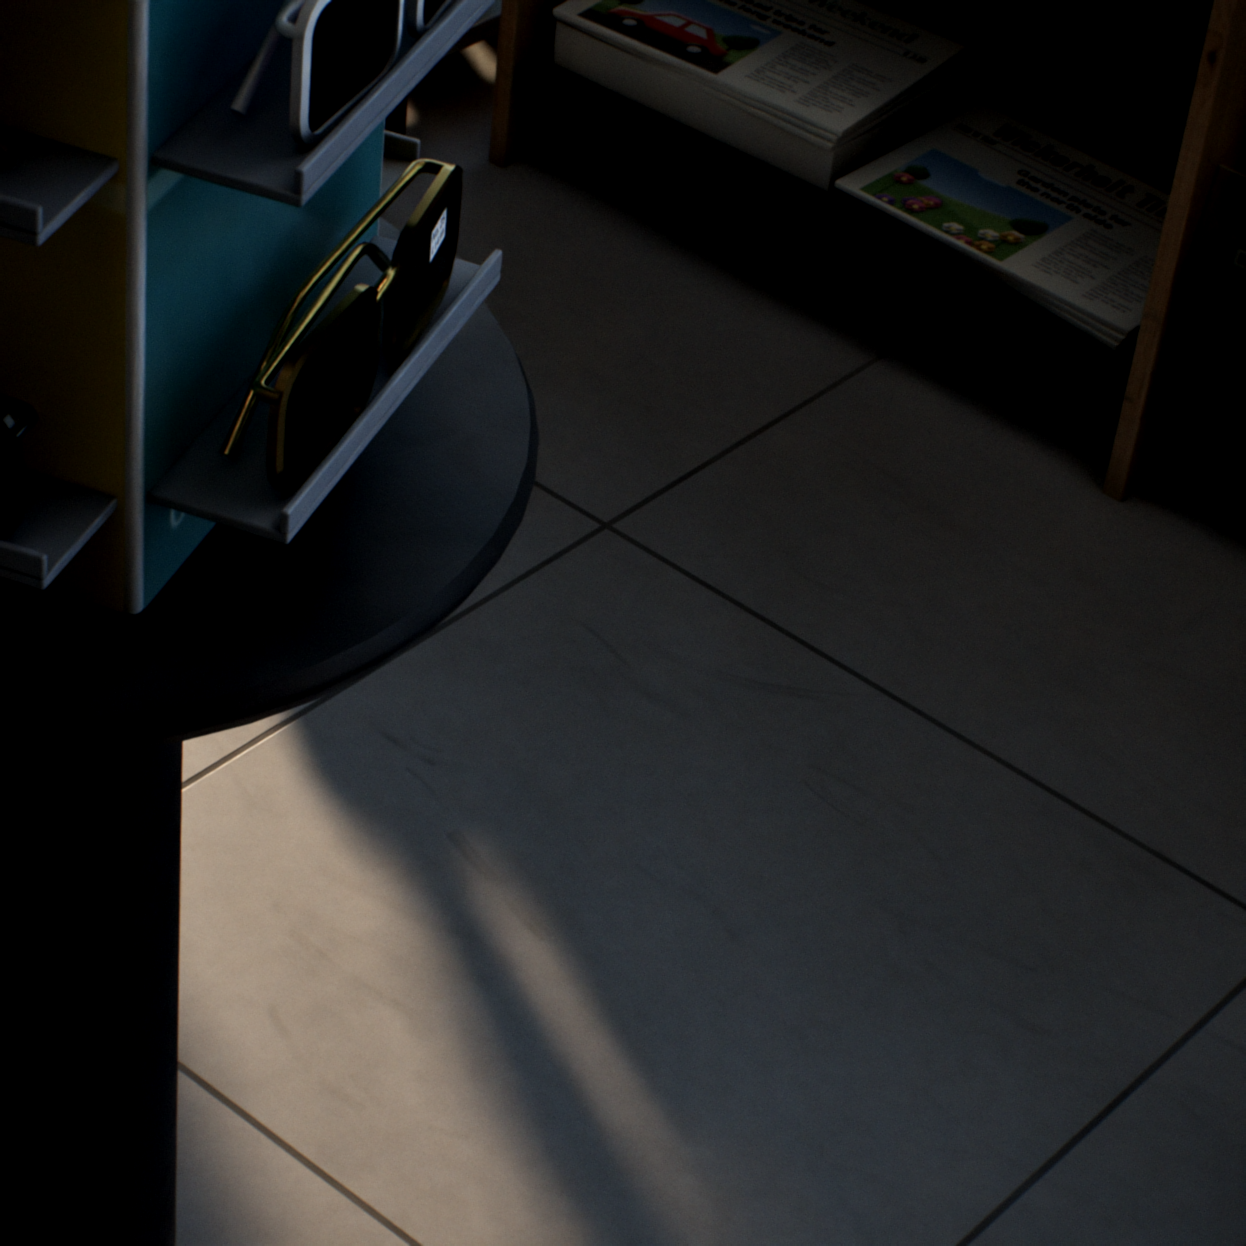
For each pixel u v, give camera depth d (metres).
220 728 0.973
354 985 2.027
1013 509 2.490
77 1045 1.196
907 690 2.306
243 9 0.930
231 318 0.992
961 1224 1.920
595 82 2.736
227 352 0.997
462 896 2.098
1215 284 2.399
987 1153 1.966
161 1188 1.288
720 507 2.456
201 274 0.959
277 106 0.925
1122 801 2.234
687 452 2.507
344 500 1.048
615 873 2.129
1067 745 2.276
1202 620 2.403
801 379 2.601
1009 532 2.466
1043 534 2.468
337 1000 2.015
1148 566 2.449
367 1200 1.891
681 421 2.539
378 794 2.167
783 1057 2.013
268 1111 1.938
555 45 2.745
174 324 0.951
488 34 2.820
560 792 2.186
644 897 2.114
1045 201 2.627
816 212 2.610
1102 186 2.655
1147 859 2.190
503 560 2.379
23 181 0.881
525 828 2.155
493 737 2.224
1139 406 2.458
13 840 1.127
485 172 2.803
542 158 2.817
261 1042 1.981
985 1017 2.057
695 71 2.661
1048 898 2.150
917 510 2.477
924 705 2.295
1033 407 2.569
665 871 2.135
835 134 2.609
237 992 2.012
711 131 2.681
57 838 1.130
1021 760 2.258
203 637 0.987
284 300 1.031
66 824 1.128
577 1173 1.923
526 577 2.366
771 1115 1.974
